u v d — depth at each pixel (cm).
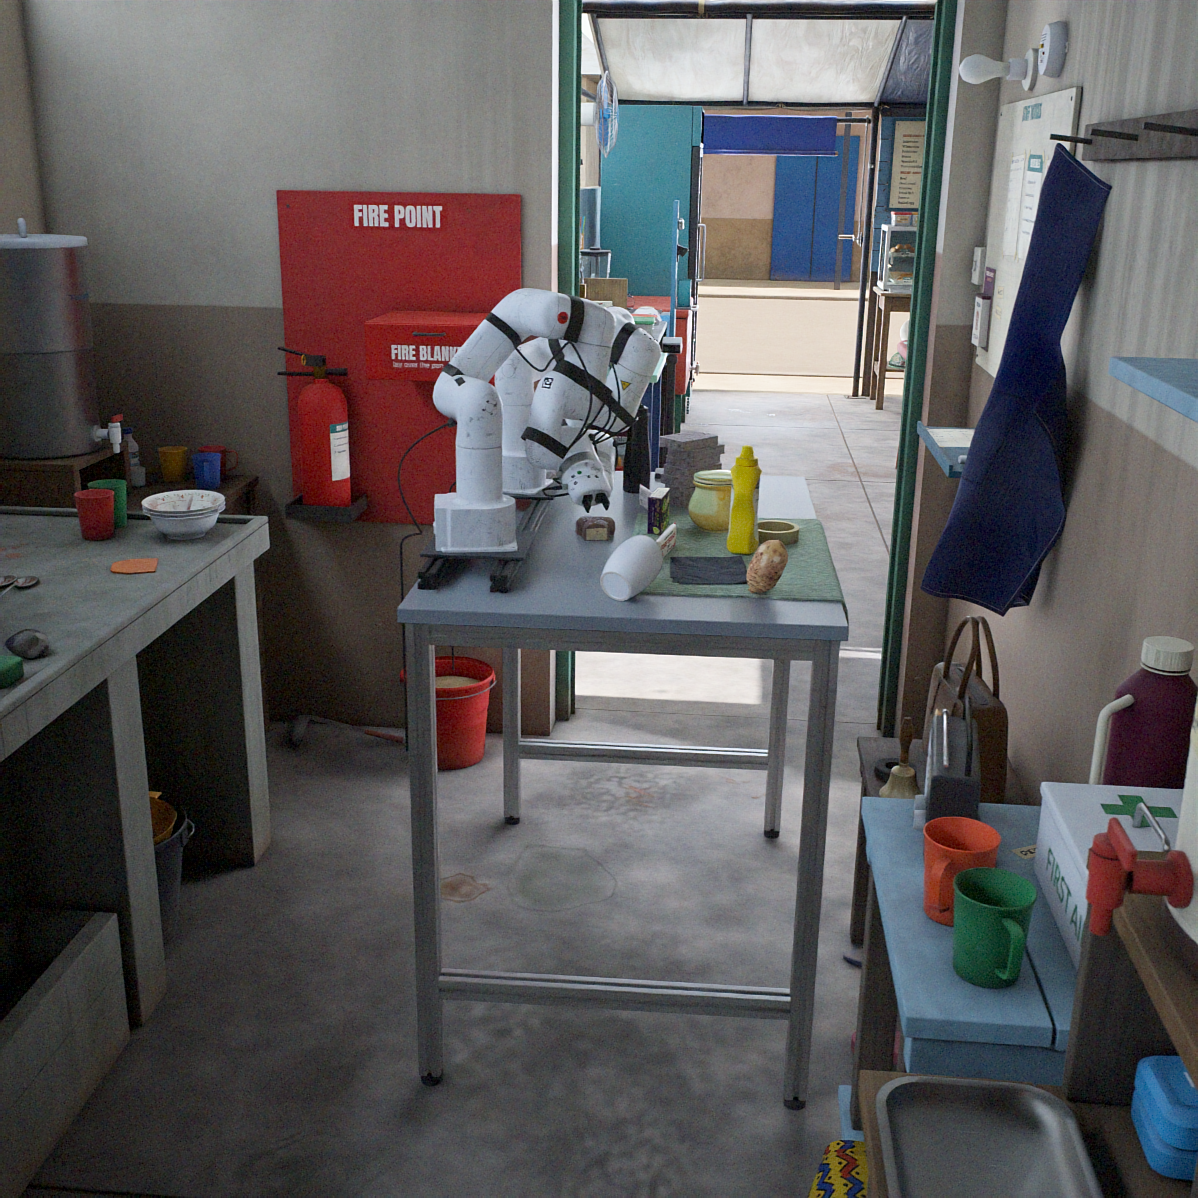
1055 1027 126.6
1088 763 221.4
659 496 253.7
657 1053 248.9
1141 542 198.5
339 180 346.5
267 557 379.6
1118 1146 110.6
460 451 228.2
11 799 241.9
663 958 279.0
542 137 338.4
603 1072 243.4
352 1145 224.3
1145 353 200.6
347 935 285.5
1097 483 223.4
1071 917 136.8
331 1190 214.3
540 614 209.7
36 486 316.7
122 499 291.6
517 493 271.1
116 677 236.5
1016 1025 126.4
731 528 241.4
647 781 359.8
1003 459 244.1
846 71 853.7
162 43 340.6
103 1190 213.7
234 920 290.5
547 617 209.7
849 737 390.0
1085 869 132.4
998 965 130.5
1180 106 189.6
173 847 273.7
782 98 921.5
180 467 357.3
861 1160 170.4
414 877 226.6
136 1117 230.0
